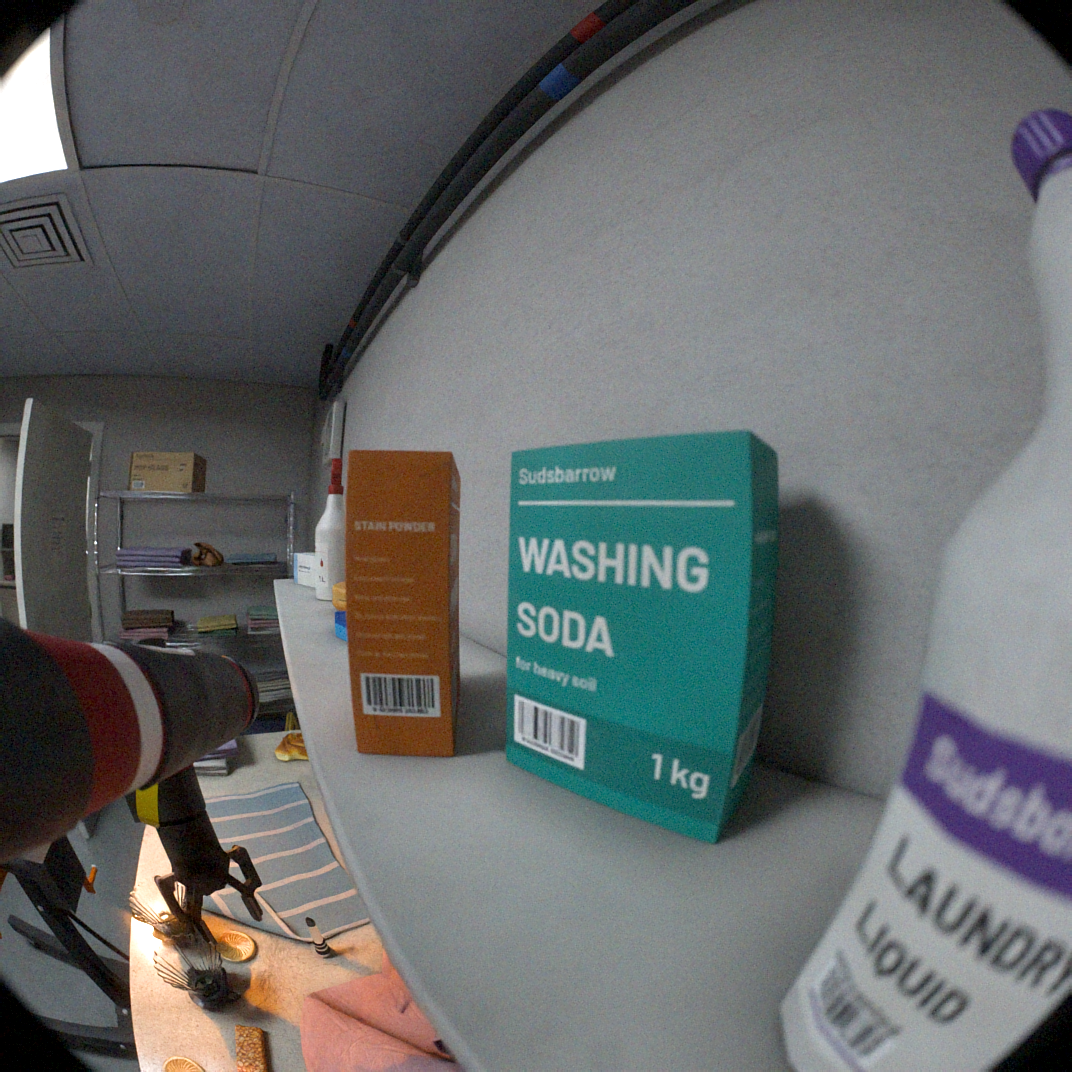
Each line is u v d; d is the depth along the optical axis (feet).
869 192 0.549
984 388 0.450
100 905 1.826
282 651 7.889
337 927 1.541
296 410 8.011
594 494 0.730
